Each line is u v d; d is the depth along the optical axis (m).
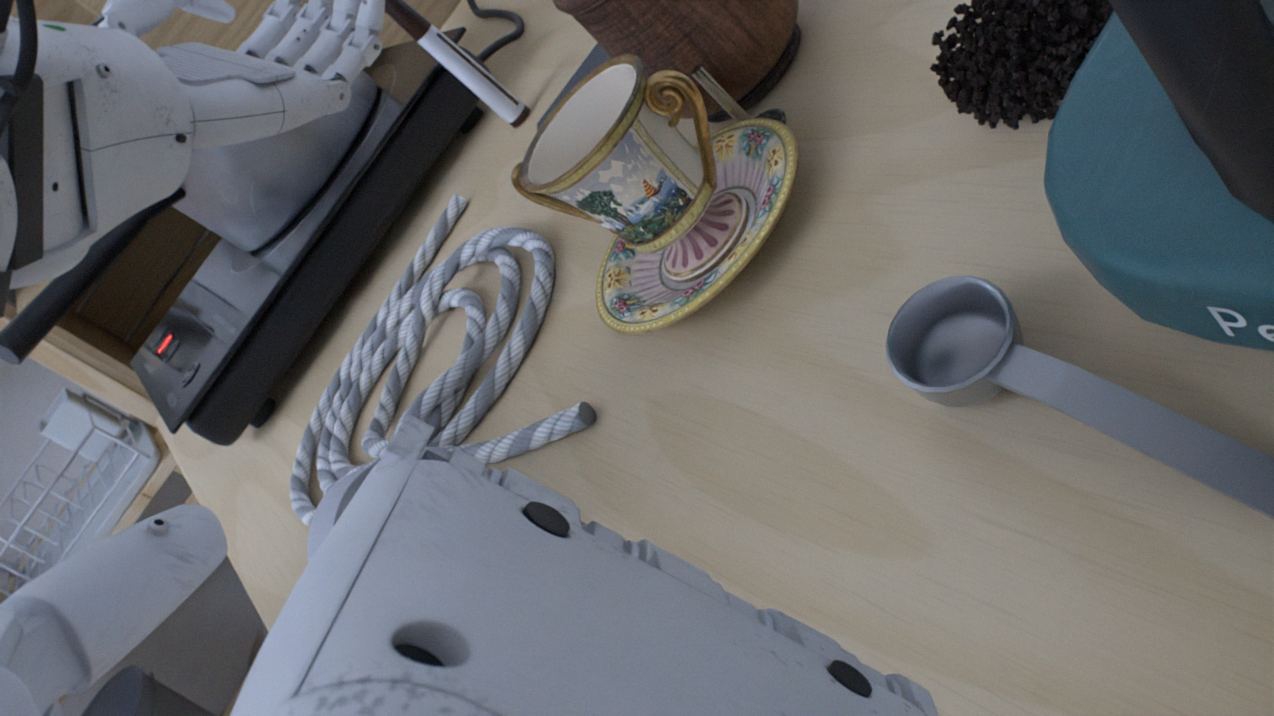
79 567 0.132
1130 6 0.158
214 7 0.596
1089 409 0.271
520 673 0.087
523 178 0.441
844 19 0.508
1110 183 0.273
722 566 0.357
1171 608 0.244
